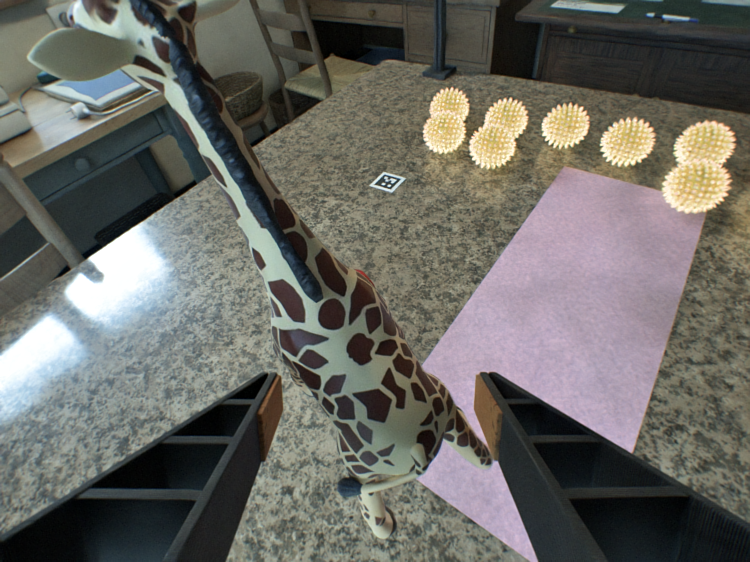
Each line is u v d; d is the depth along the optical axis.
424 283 0.512
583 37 1.595
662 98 1.569
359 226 0.602
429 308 0.485
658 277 0.477
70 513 0.060
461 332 0.454
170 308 0.528
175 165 1.979
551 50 1.690
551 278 0.493
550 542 0.062
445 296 0.495
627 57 1.552
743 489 0.324
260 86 1.851
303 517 0.346
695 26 1.082
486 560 0.312
